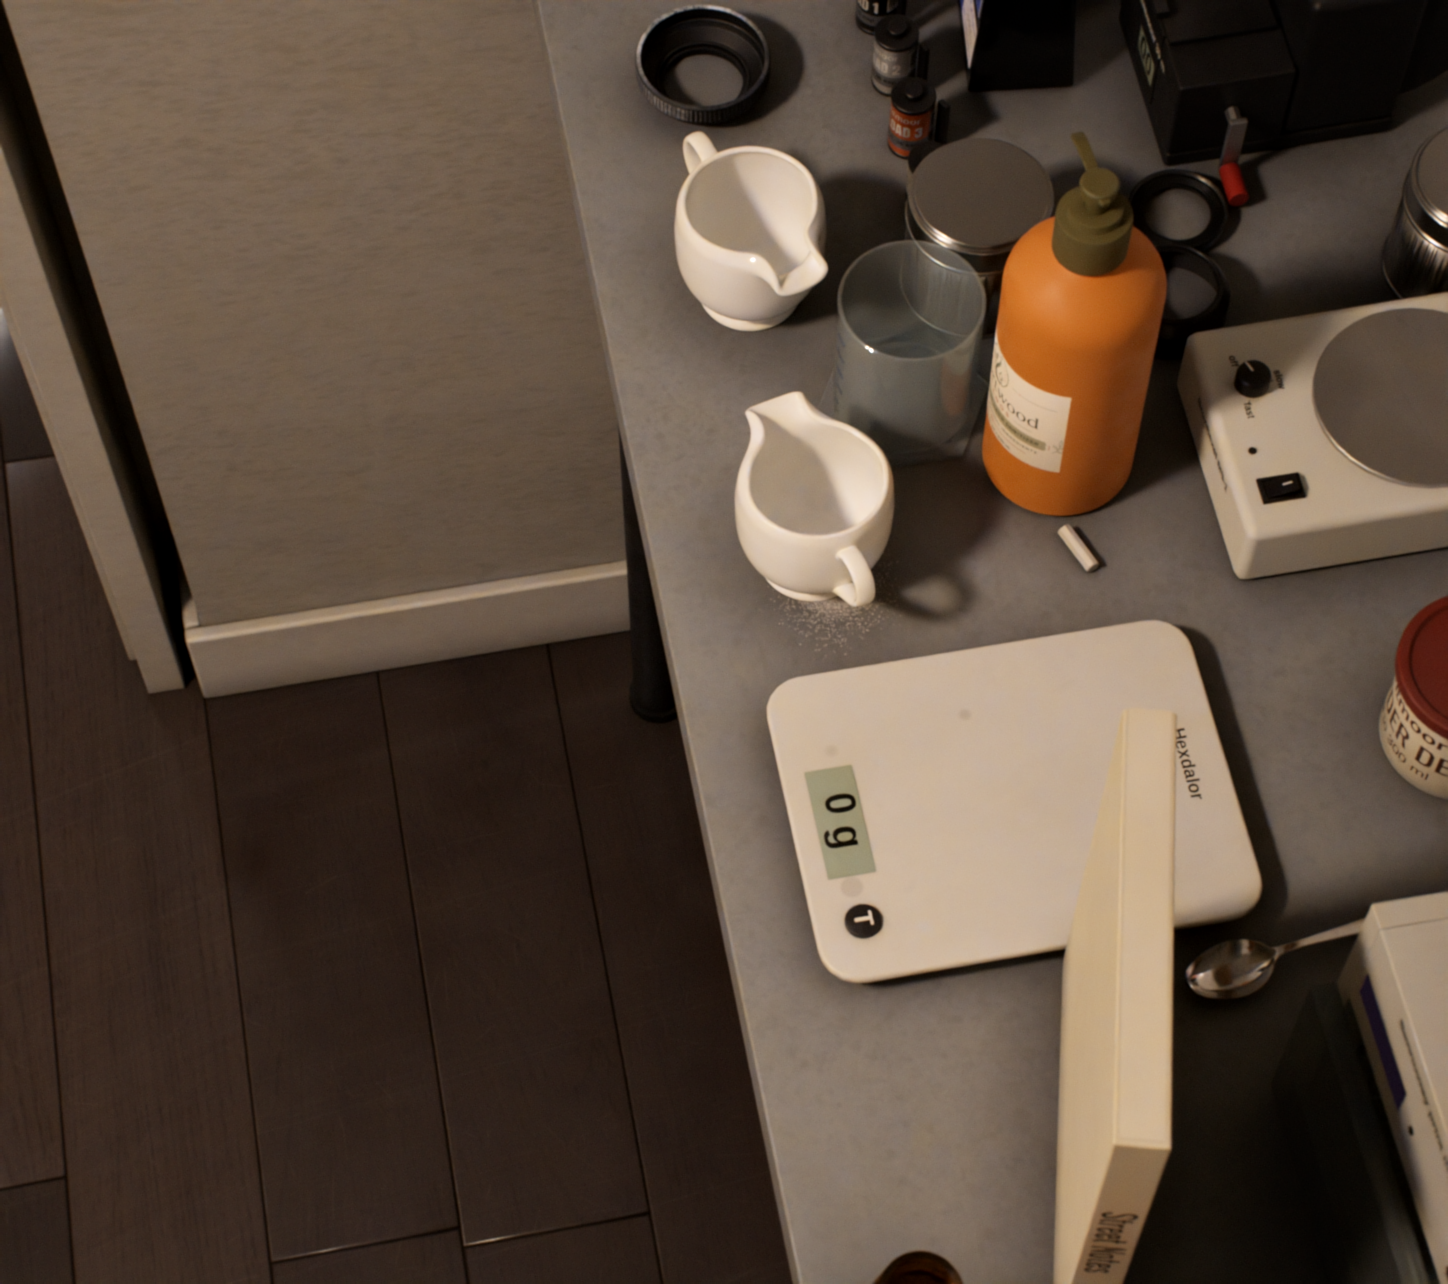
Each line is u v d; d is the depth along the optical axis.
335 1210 2.361
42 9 1.842
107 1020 2.433
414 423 2.292
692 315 1.715
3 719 2.558
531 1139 2.388
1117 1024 1.228
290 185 2.024
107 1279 2.336
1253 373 1.625
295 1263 2.342
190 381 2.194
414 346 2.206
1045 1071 1.505
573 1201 2.365
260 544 2.399
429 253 2.114
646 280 1.726
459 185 2.056
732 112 1.757
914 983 1.526
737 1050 2.423
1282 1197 1.476
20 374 2.719
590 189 1.755
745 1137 2.389
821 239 1.658
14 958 2.458
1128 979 1.237
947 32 1.810
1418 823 1.569
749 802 1.572
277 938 2.466
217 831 2.511
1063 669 1.590
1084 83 1.793
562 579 2.509
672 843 2.507
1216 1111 1.496
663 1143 2.387
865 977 1.508
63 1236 2.352
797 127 1.777
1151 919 1.249
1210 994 1.517
